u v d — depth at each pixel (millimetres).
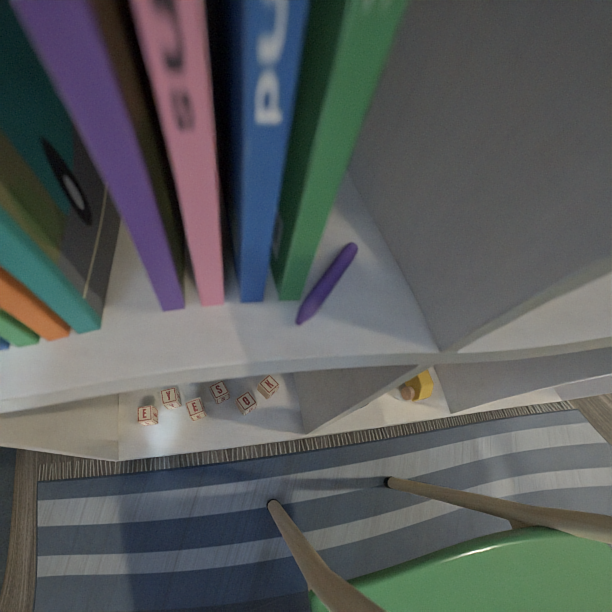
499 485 472
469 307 97
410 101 118
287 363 119
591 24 76
